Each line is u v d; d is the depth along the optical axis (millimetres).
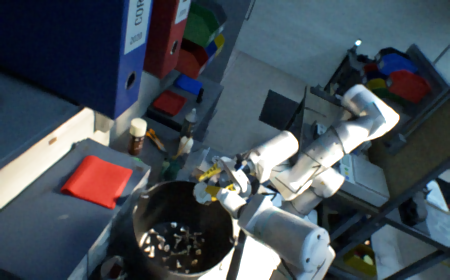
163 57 553
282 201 1538
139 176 977
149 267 818
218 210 1005
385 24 4001
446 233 1655
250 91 3949
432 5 3721
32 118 407
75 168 916
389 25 3994
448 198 3660
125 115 1306
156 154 1339
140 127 1173
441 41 3927
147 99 1495
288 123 2747
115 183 916
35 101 431
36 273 679
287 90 4366
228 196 740
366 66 2253
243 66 4451
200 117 1624
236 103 3602
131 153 1272
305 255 556
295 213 1371
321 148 973
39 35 397
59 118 423
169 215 1082
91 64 401
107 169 946
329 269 2071
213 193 775
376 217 1599
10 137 373
